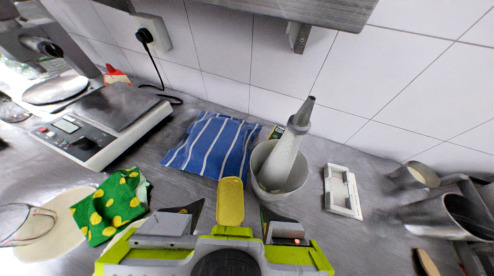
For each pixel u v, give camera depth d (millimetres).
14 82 663
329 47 317
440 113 334
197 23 383
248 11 157
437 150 405
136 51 546
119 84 500
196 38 416
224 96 556
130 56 580
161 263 101
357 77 341
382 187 419
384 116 387
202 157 393
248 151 446
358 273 298
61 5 510
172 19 400
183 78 564
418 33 254
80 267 272
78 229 306
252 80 454
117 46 564
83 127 397
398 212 377
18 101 514
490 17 216
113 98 455
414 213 338
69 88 562
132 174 384
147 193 360
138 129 424
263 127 528
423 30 250
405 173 394
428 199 326
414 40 262
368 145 480
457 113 322
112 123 394
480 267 860
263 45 364
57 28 491
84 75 600
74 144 338
